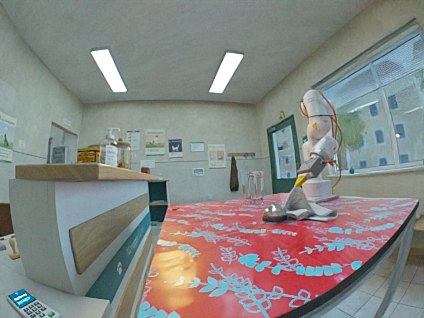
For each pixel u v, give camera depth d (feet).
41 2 1.930
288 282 0.565
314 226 1.199
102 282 1.245
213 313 0.439
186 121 12.088
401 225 0.644
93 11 3.727
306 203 1.544
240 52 7.198
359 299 2.032
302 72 7.902
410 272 1.487
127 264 2.176
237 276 0.682
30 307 0.285
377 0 2.212
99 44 5.492
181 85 10.186
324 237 0.941
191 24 5.449
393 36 2.469
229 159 12.436
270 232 1.252
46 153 6.359
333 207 1.661
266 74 9.264
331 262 0.622
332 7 3.834
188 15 4.979
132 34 5.466
